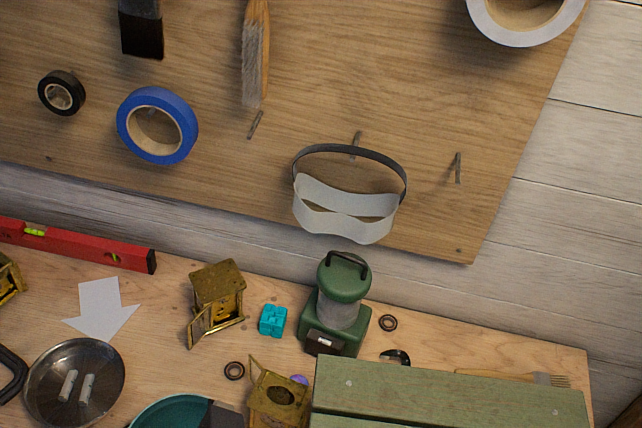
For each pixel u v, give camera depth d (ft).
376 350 3.621
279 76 2.737
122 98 3.018
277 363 3.506
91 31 2.776
